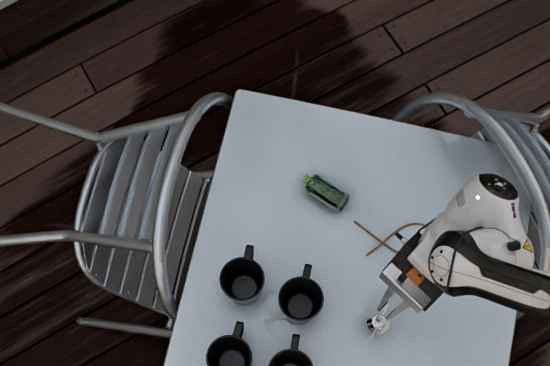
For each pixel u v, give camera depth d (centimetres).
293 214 147.6
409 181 149.3
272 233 146.7
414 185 149.1
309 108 152.9
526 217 147.7
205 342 141.7
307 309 142.4
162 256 137.0
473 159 150.5
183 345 141.5
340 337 142.0
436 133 151.8
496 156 150.7
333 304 143.5
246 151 150.6
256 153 150.6
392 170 149.8
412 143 151.2
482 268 97.7
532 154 146.1
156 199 141.8
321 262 145.4
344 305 143.4
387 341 141.8
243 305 143.3
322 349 141.5
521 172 133.8
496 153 150.9
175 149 137.4
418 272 115.1
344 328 142.4
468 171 149.9
